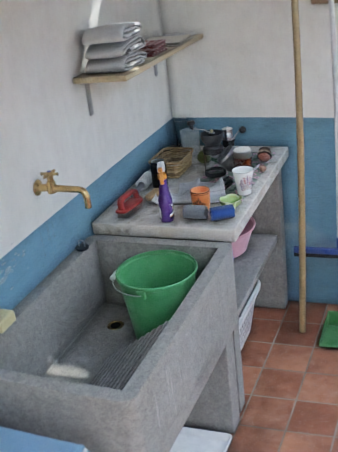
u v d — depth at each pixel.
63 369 2.261
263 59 3.047
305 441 2.555
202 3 3.034
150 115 3.086
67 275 2.368
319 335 3.212
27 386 1.755
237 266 3.051
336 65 2.843
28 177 2.193
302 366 3.006
